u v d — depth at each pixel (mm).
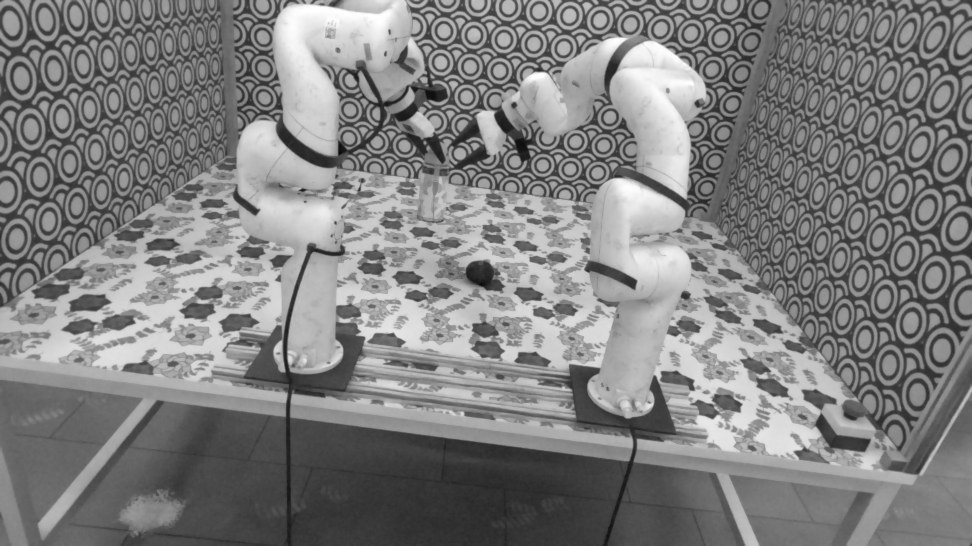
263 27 2074
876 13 1471
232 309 1346
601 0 1997
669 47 2051
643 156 1026
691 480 2167
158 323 1264
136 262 1473
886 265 1317
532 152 2224
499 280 1638
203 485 1872
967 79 1161
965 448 2544
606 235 1007
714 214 2275
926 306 1187
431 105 2165
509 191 2291
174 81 1799
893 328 1269
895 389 1240
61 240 1398
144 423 1793
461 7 2023
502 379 1247
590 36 2046
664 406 1192
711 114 2140
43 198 1322
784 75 1897
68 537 1660
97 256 1474
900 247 1281
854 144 1489
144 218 1692
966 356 1041
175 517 1756
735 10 1994
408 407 1133
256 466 1966
